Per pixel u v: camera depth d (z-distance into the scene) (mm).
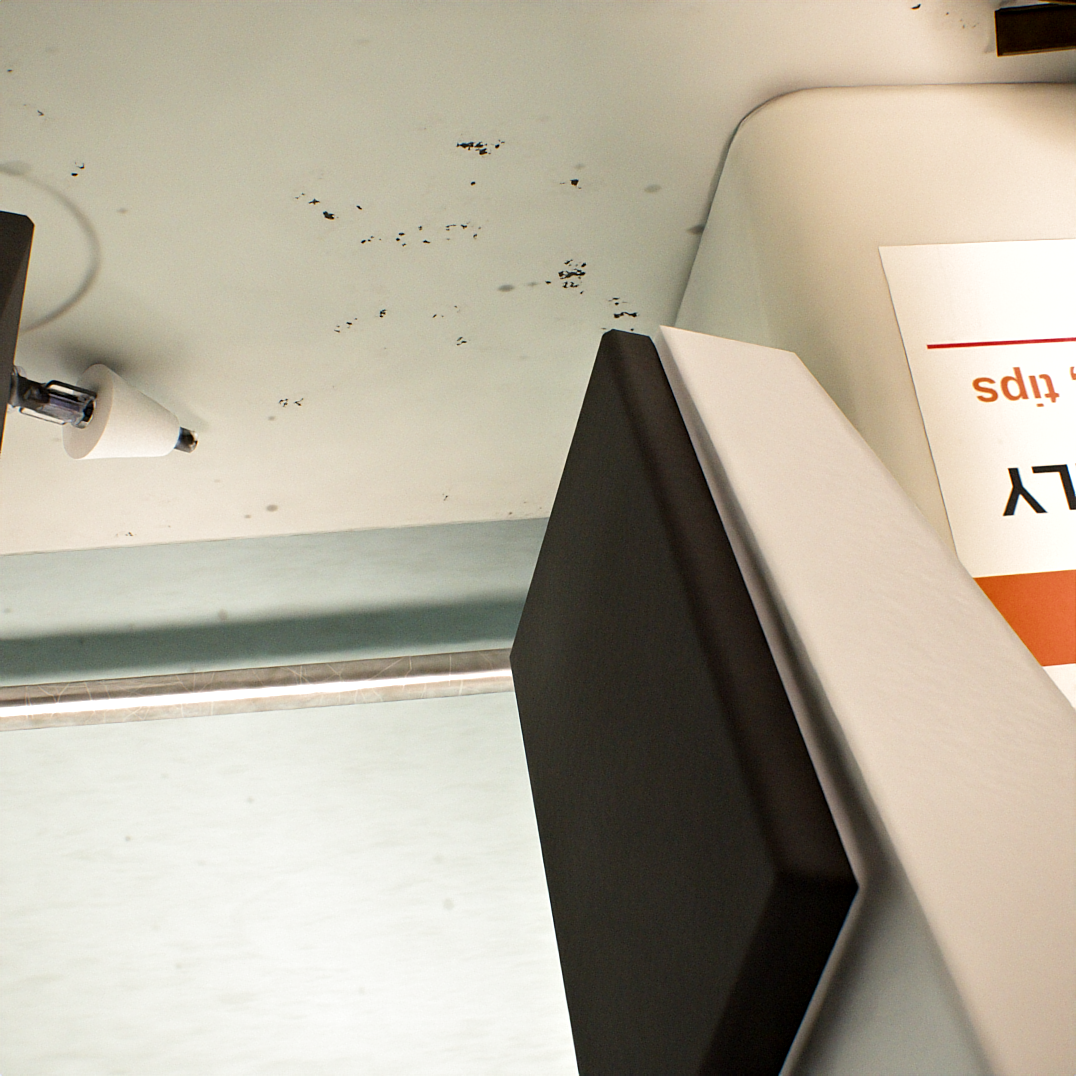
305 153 312
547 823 68
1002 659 54
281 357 368
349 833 445
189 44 284
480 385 388
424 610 470
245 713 454
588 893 61
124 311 347
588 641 67
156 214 321
